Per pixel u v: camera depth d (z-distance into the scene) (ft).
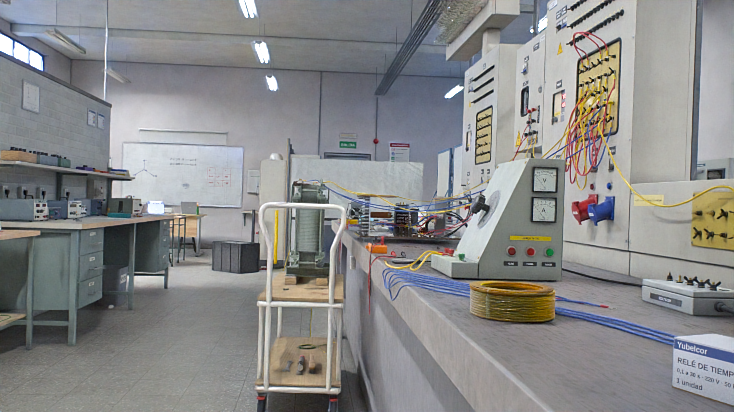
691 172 6.779
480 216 6.547
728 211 5.114
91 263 15.483
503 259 5.921
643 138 6.733
